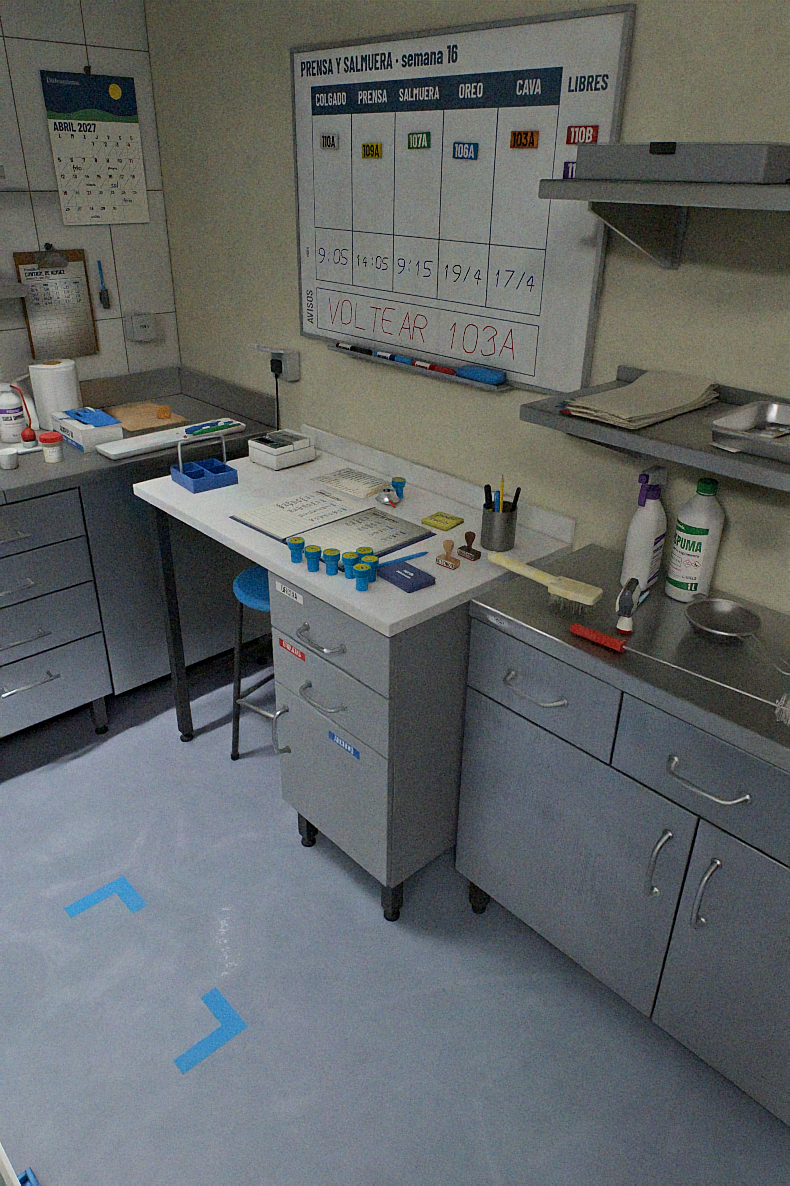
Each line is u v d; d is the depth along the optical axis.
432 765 1.895
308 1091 1.681
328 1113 1.643
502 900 1.911
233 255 2.635
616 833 1.577
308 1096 1.672
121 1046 1.761
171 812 2.395
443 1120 1.634
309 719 1.969
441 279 2.010
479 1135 1.610
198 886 2.152
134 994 1.871
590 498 1.905
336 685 1.832
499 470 2.084
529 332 1.868
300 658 1.911
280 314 2.549
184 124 2.614
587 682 1.513
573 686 1.542
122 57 2.585
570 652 1.516
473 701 1.769
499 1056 1.753
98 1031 1.790
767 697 1.374
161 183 2.803
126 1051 1.751
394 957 1.968
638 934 1.616
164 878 2.174
